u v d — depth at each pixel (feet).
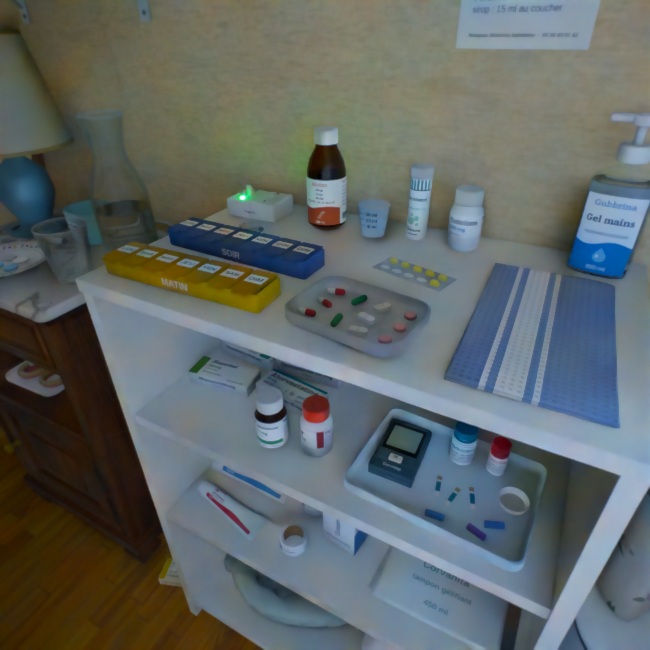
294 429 2.115
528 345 1.389
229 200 2.332
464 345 1.380
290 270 1.795
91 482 3.205
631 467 1.050
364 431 2.100
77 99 3.069
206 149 2.751
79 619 3.222
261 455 1.989
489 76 1.877
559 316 1.523
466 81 1.925
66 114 3.190
